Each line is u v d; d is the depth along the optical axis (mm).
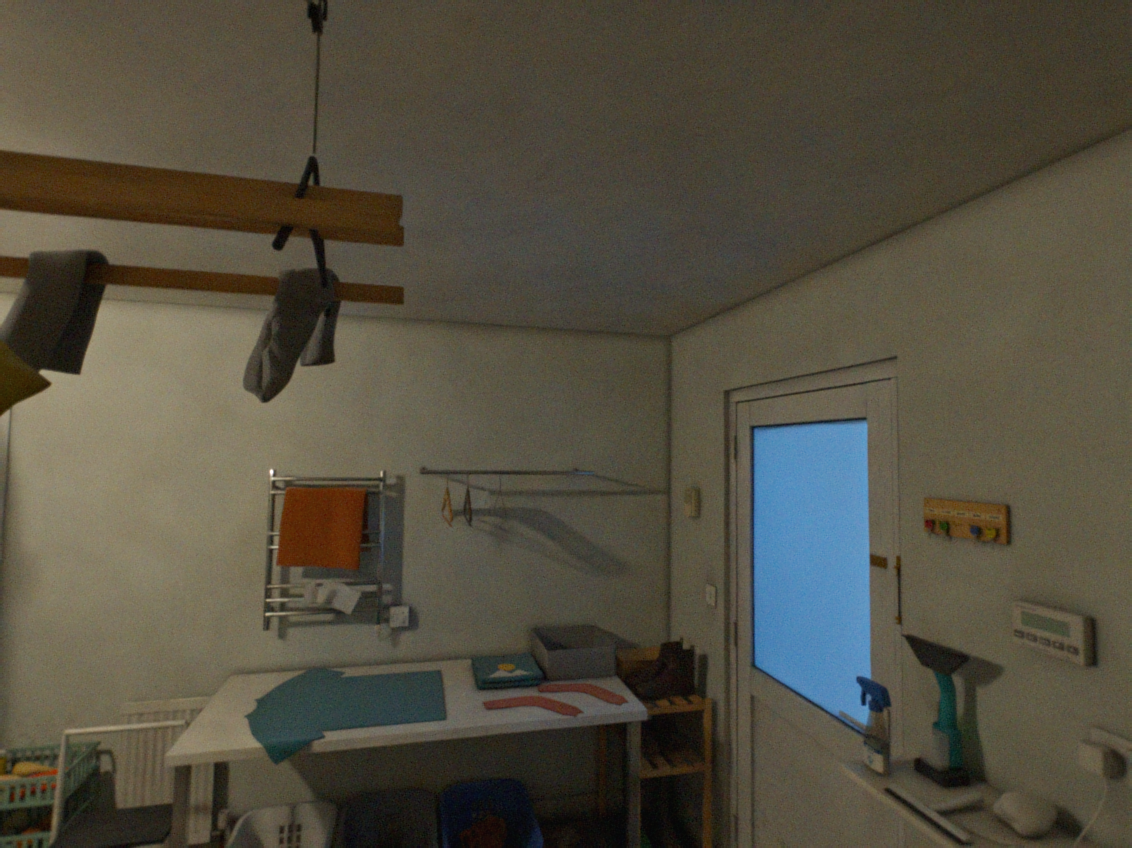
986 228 1465
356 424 2861
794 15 883
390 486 2883
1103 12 869
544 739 2998
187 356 2702
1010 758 1370
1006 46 943
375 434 2879
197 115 1170
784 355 2256
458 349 2995
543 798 2981
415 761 2846
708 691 2755
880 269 1798
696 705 2644
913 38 928
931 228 1622
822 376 2081
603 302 2562
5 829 2295
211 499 2695
